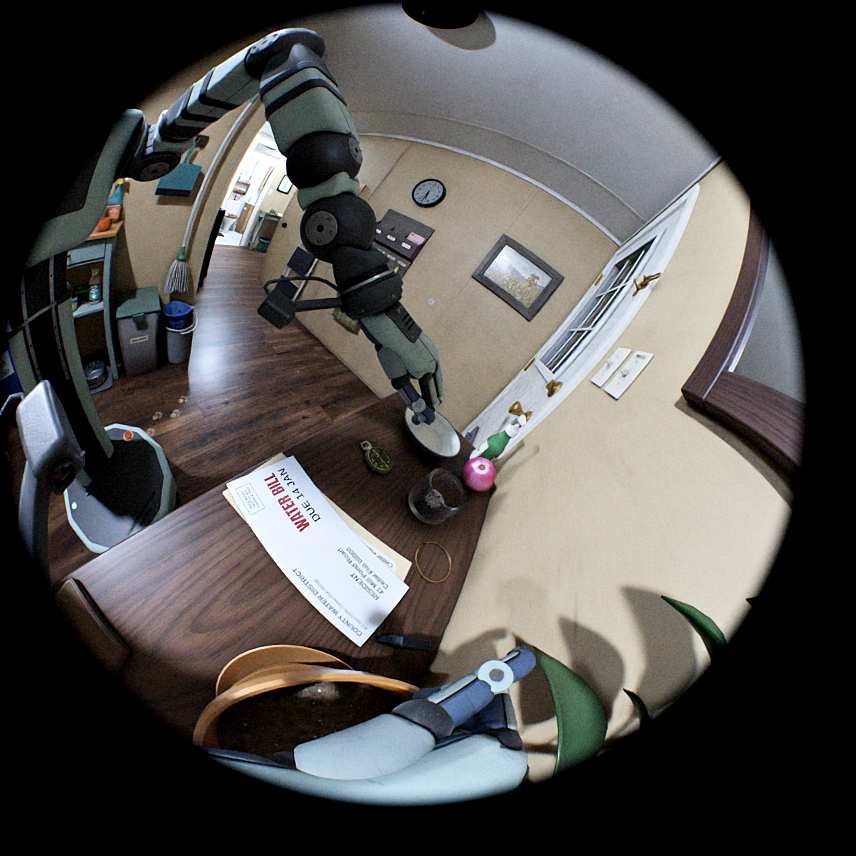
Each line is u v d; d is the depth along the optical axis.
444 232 1.369
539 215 1.036
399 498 0.355
